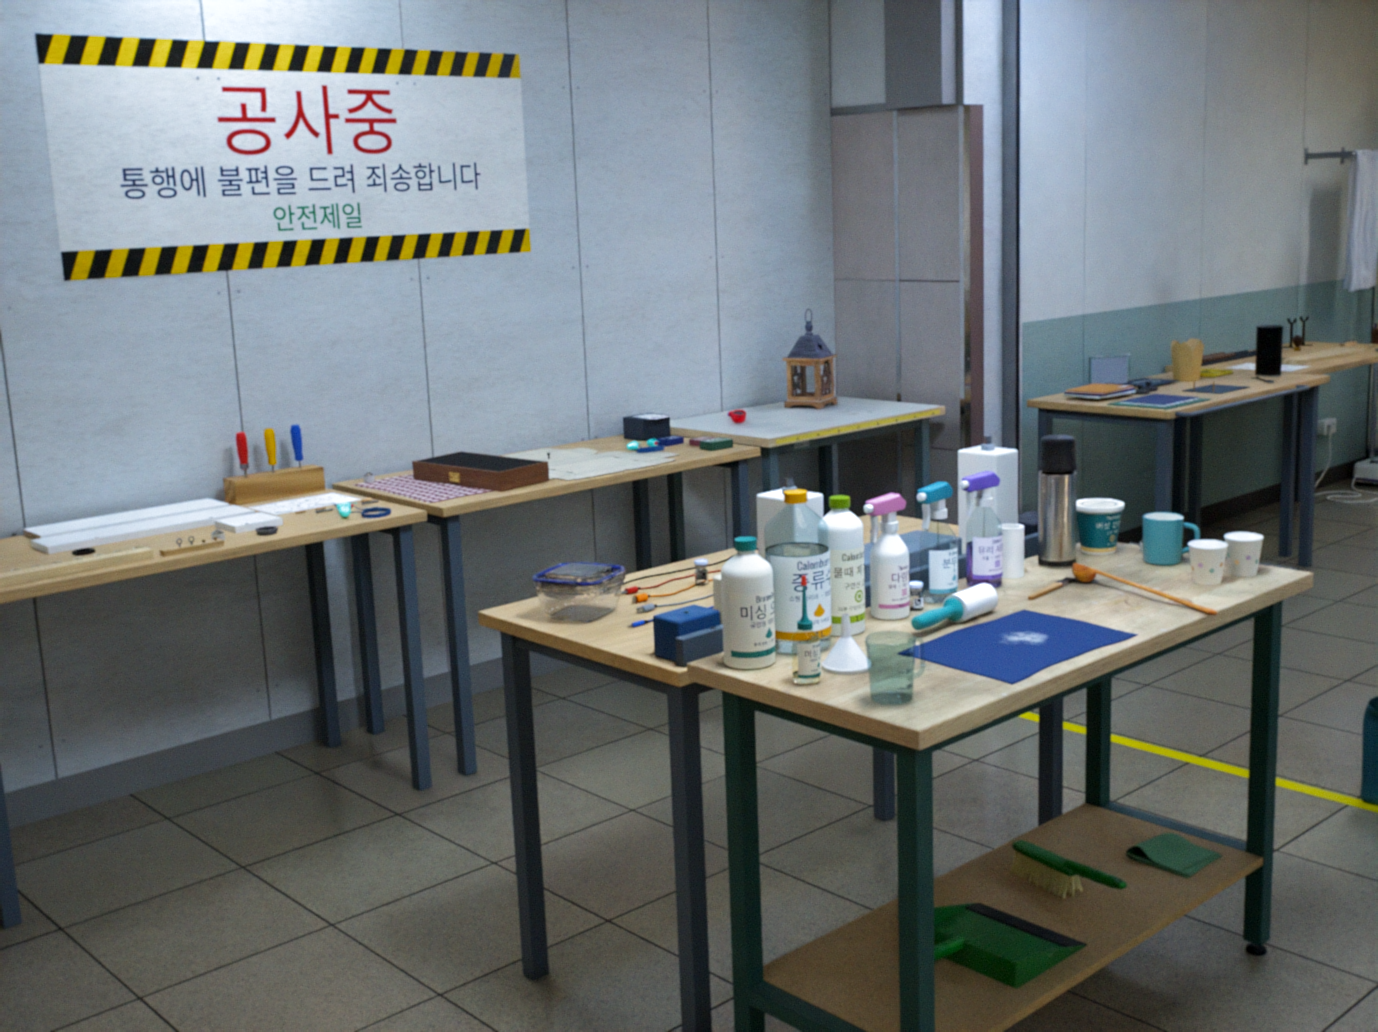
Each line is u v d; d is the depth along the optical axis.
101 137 3.961
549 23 4.868
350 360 4.529
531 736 3.033
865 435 5.272
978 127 5.398
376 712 4.617
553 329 5.021
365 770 4.331
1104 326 6.263
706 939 2.720
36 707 4.022
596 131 5.045
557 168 4.956
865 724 2.249
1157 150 6.376
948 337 5.539
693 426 5.216
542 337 4.995
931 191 5.491
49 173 3.885
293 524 3.915
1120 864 3.038
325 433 4.501
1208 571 2.887
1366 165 7.197
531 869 3.073
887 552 2.718
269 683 4.474
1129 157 6.241
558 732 4.582
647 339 5.301
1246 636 5.273
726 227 5.491
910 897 2.293
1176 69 6.401
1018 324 5.604
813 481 5.962
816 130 5.744
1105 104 6.082
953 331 5.518
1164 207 6.464
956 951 2.668
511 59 4.786
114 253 4.019
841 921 3.315
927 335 5.610
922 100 5.357
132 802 4.160
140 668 4.202
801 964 2.692
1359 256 7.250
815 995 2.585
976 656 2.505
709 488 5.586
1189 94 6.492
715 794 4.054
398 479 4.513
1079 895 2.912
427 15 4.567
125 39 3.973
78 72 3.903
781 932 3.276
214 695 4.360
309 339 4.430
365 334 4.552
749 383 5.662
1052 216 5.930
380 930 3.358
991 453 3.149
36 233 3.881
